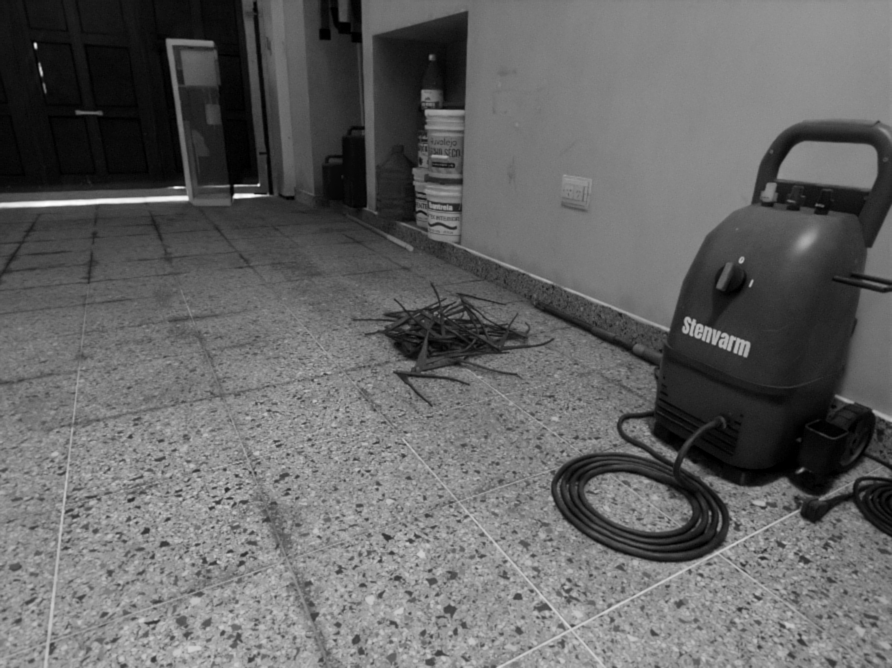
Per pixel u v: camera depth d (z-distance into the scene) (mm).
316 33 3586
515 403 1336
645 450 1157
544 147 1913
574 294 1875
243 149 4293
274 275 2318
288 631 734
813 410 1033
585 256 1822
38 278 2188
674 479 1034
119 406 1272
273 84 4069
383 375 1460
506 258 2212
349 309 1943
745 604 795
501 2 1991
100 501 965
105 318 1796
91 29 3622
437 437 1186
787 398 976
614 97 1615
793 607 793
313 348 1614
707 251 1058
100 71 3714
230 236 3007
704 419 1072
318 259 2590
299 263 2512
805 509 967
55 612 752
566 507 983
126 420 1216
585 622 761
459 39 3002
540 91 1886
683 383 1099
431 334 1572
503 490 1023
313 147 3806
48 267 2340
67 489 993
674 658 712
